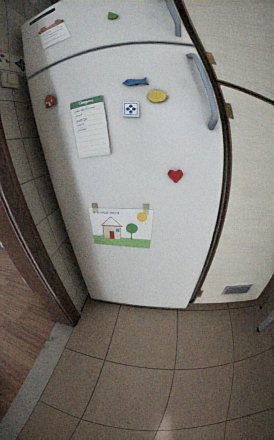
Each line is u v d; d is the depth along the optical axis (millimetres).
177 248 458
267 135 127
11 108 302
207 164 286
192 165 305
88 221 517
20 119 349
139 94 244
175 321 624
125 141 331
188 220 392
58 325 743
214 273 452
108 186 421
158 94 222
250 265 368
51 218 560
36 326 749
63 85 269
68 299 649
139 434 169
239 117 160
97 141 346
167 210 400
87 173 417
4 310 871
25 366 529
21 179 403
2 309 880
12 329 735
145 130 298
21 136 373
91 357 563
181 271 505
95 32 110
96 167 398
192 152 286
